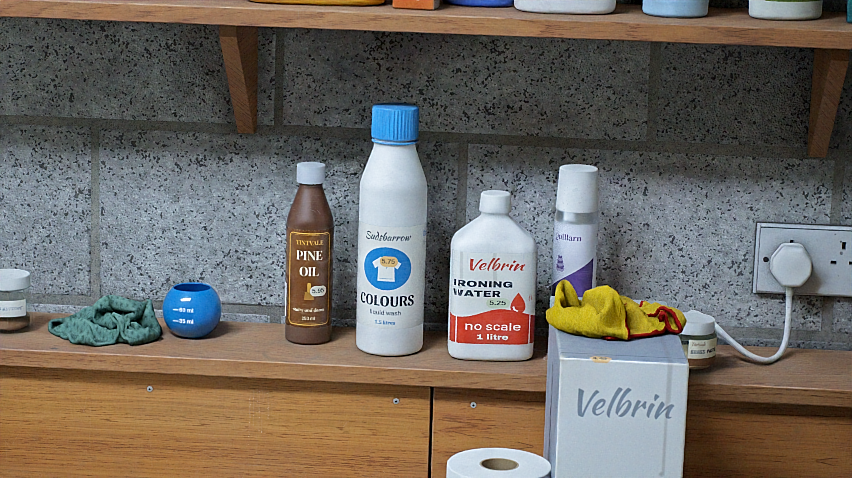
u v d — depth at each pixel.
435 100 2.522
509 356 2.450
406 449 2.454
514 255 2.424
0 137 2.570
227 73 2.416
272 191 2.560
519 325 2.443
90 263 2.598
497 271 2.427
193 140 2.553
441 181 2.542
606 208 2.535
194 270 2.588
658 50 2.490
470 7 2.391
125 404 2.467
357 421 2.451
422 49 2.509
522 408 2.433
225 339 2.513
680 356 2.120
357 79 2.523
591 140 2.519
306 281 2.479
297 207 2.471
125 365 2.440
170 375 2.455
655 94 2.502
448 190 2.544
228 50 2.377
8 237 2.597
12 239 2.597
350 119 2.534
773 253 2.521
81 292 2.606
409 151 2.426
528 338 2.451
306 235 2.466
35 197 2.583
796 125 2.496
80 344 2.473
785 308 2.546
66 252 2.596
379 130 2.417
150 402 2.464
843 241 2.512
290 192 2.558
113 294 2.602
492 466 2.221
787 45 2.291
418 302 2.460
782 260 2.496
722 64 2.486
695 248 2.538
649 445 2.116
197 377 2.454
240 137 2.548
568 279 2.458
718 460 2.429
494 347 2.447
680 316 2.195
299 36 2.517
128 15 2.337
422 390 2.437
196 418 2.465
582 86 2.505
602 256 2.549
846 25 2.328
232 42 2.363
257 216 2.568
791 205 2.518
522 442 2.442
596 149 2.521
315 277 2.479
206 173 2.560
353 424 2.452
